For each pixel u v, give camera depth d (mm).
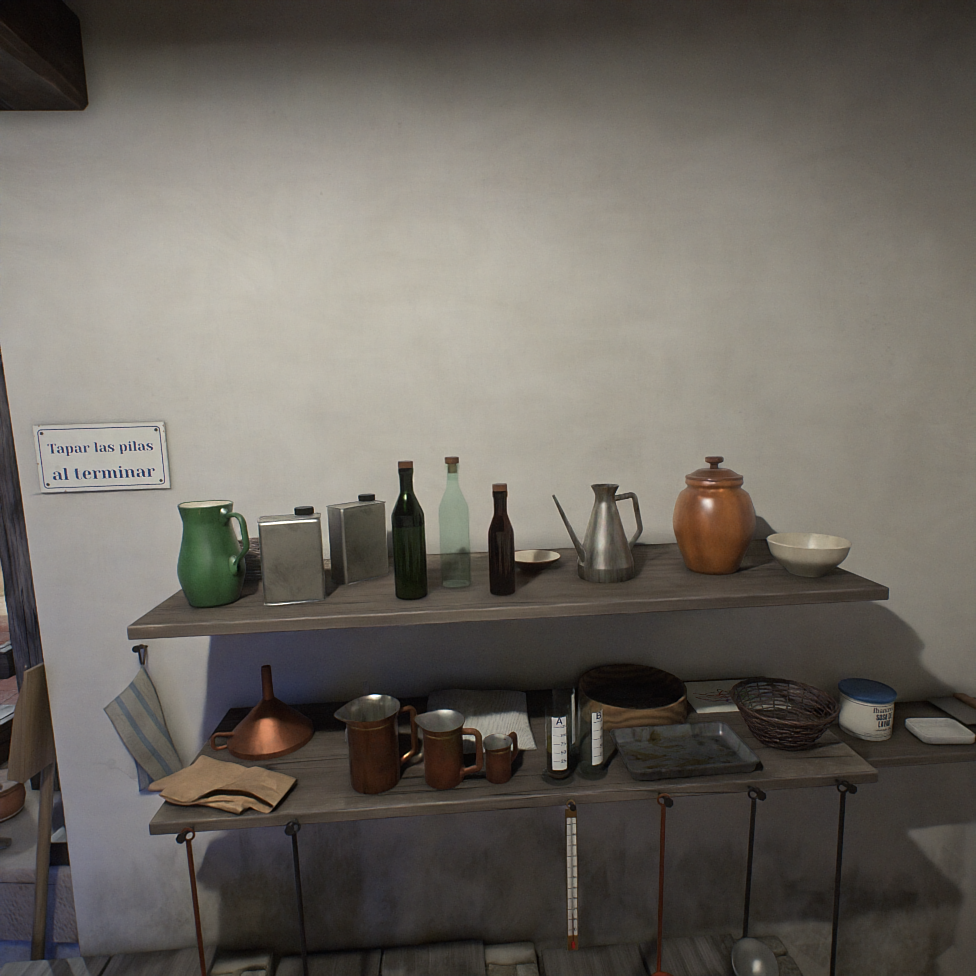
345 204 1495
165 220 1471
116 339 1499
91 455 1520
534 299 1556
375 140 1482
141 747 1561
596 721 1270
